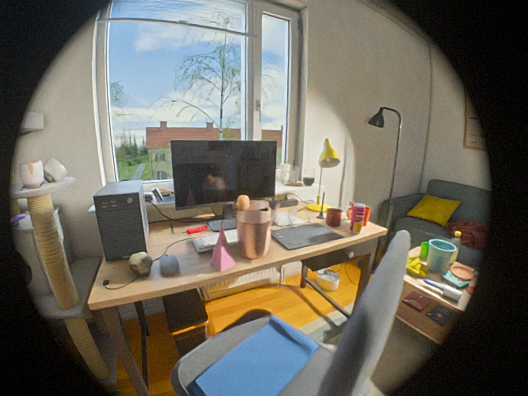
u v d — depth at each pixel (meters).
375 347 0.223
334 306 1.361
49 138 0.930
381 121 1.688
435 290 0.974
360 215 0.945
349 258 0.989
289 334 0.719
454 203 1.842
